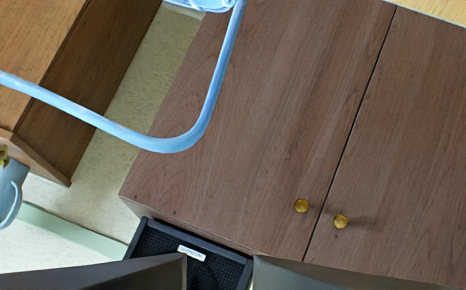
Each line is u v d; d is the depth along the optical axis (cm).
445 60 141.5
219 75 31.0
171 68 193.3
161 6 200.9
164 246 139.5
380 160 133.6
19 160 160.3
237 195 131.3
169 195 131.5
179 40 196.6
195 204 130.8
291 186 131.9
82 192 180.2
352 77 140.3
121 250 172.6
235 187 131.9
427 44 142.9
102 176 181.7
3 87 138.4
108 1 158.0
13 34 142.9
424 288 6.6
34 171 171.1
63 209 178.5
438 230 128.4
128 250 138.1
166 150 31.0
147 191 131.8
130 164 182.9
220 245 143.0
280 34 144.2
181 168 133.5
